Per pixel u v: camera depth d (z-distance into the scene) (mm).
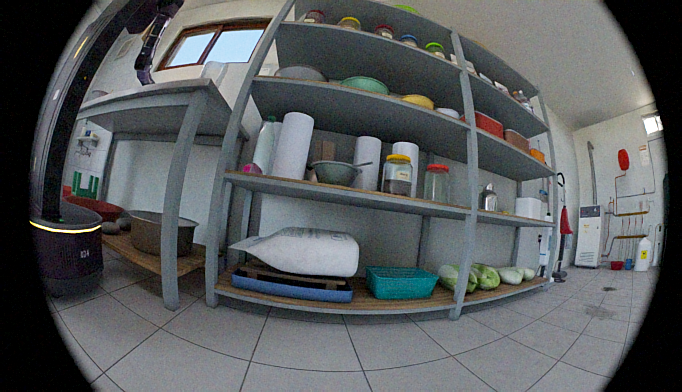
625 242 743
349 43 879
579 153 1872
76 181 489
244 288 650
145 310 357
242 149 1066
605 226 1242
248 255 1047
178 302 484
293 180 692
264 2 1200
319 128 1149
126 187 887
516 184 1458
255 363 376
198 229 1001
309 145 846
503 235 1377
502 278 1017
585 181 1756
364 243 1169
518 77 1091
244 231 1014
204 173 1036
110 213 614
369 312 693
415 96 853
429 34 1033
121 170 879
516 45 1206
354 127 1085
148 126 808
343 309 680
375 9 913
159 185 961
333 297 705
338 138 1197
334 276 826
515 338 484
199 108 538
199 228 1003
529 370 269
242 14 1154
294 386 327
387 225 1202
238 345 430
